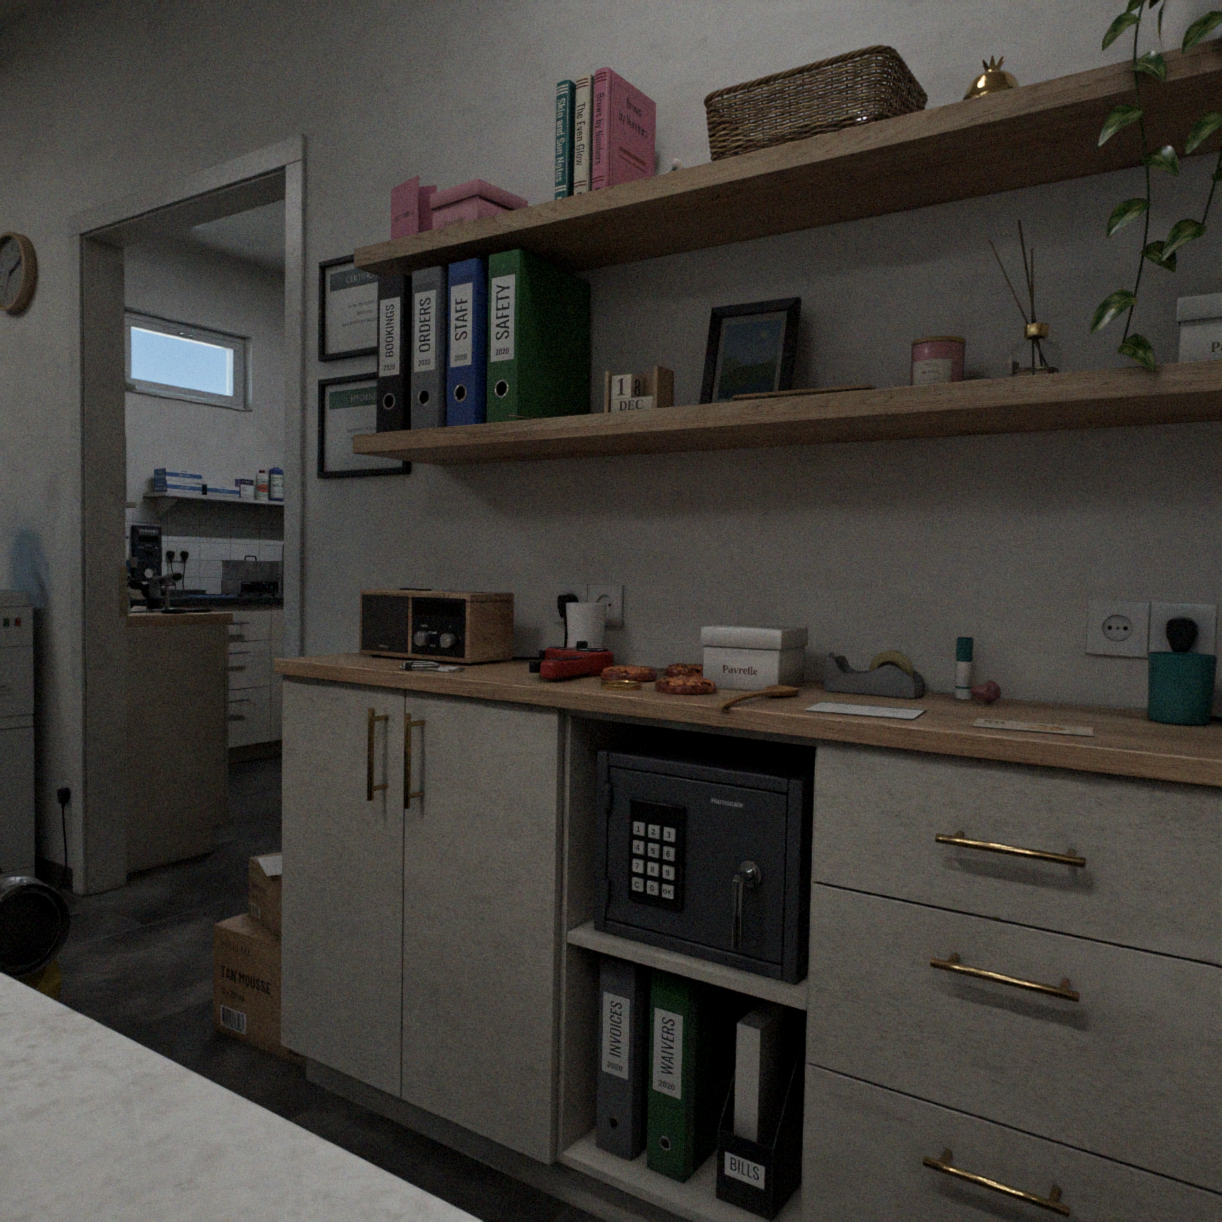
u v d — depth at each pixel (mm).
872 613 1679
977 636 1583
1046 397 1276
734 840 1462
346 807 1864
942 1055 1244
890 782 1272
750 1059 1500
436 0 2199
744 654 1577
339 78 2384
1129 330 1448
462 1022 1711
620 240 1803
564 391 1908
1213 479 1395
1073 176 1474
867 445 1675
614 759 1577
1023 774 1180
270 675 5373
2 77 3313
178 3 2743
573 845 1608
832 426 1516
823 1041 1334
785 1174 1496
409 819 1770
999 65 1391
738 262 1801
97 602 3138
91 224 3003
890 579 1660
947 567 1606
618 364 1955
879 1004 1289
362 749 1834
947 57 1582
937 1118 1250
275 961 2146
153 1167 305
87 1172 302
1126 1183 1130
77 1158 309
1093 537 1484
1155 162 1184
